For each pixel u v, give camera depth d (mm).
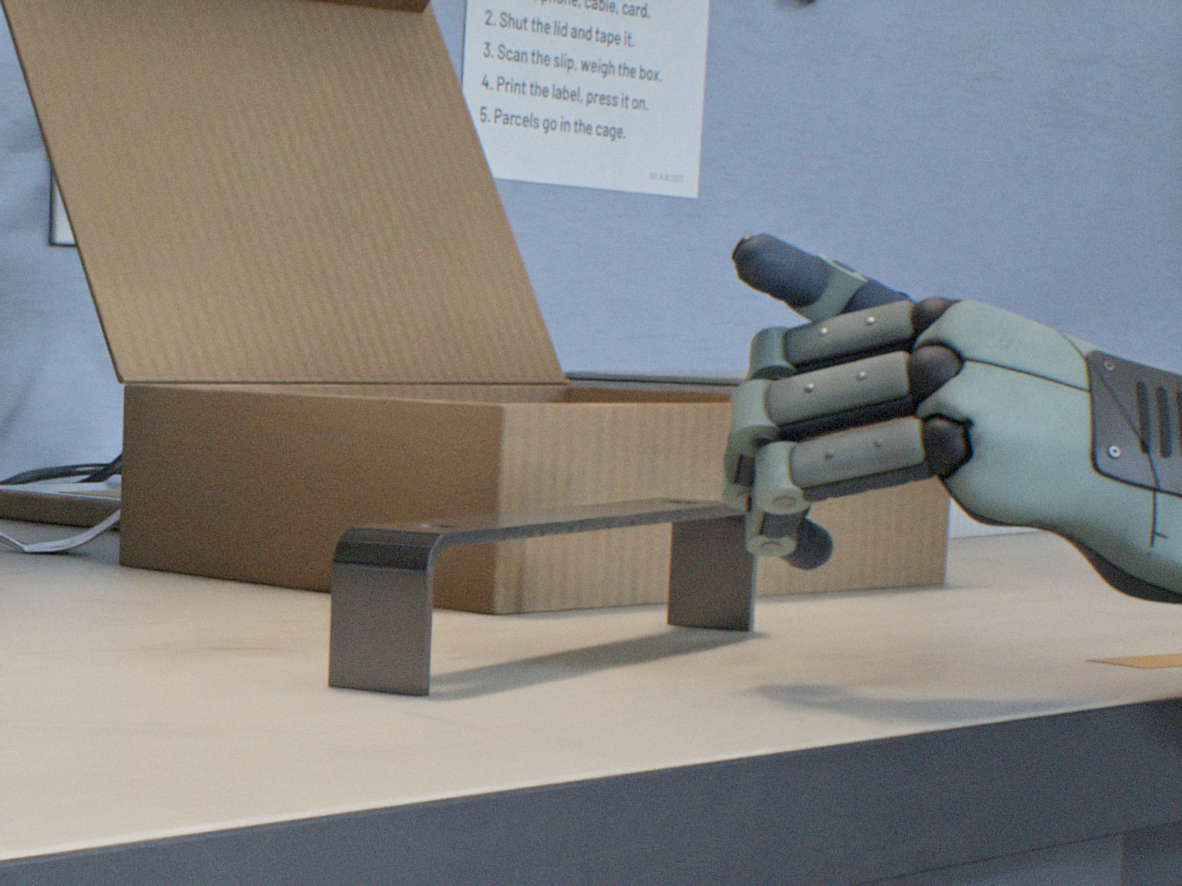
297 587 895
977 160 1876
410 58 1122
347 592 652
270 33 1078
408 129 1103
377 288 1055
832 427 645
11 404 1360
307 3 1098
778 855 578
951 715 632
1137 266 2023
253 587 899
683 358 1694
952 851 621
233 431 915
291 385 1005
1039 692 677
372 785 519
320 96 1080
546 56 1583
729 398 1033
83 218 979
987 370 629
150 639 746
